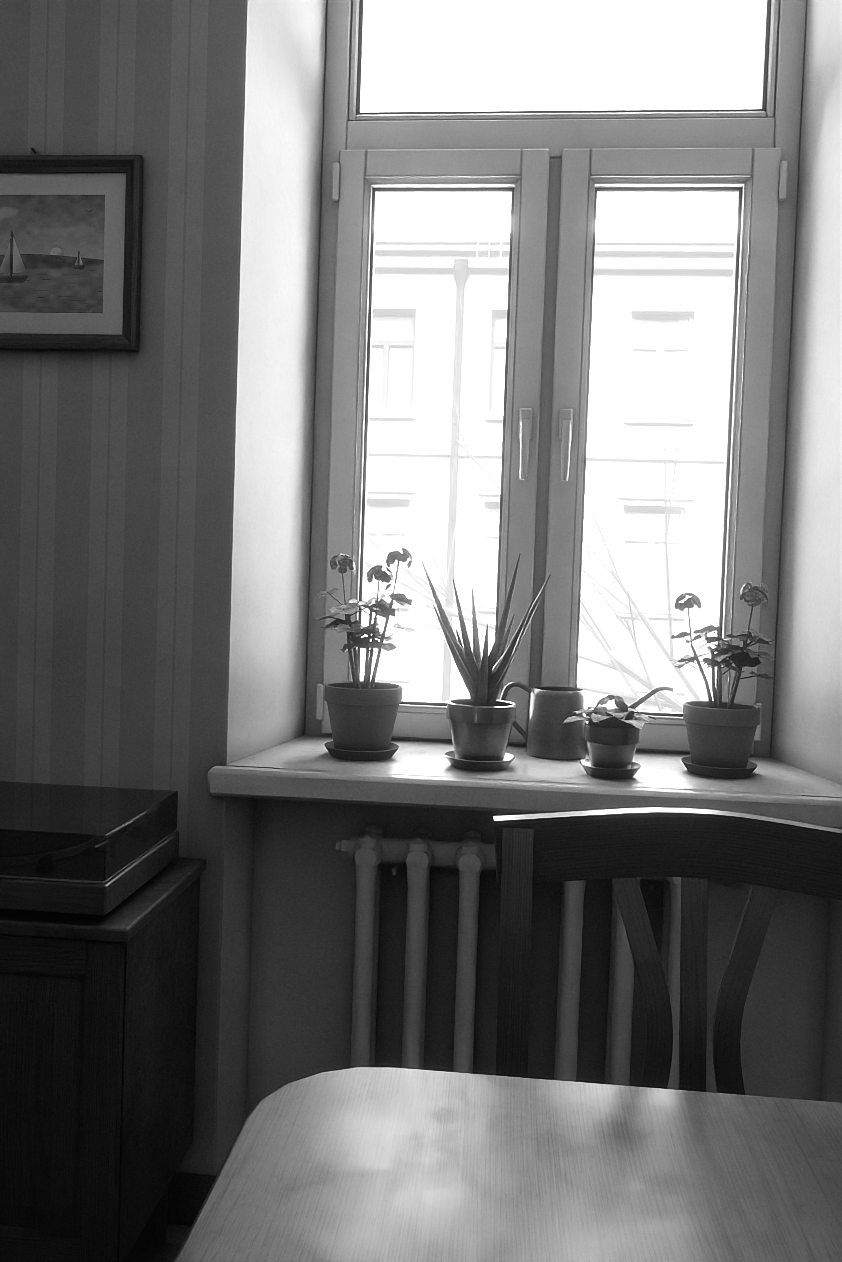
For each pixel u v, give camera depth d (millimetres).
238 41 1812
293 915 2002
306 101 2104
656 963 1066
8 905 1487
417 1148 795
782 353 2129
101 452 1862
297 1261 659
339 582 2213
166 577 1859
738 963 1058
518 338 2159
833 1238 702
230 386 1835
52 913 1522
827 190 1994
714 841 1073
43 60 1846
